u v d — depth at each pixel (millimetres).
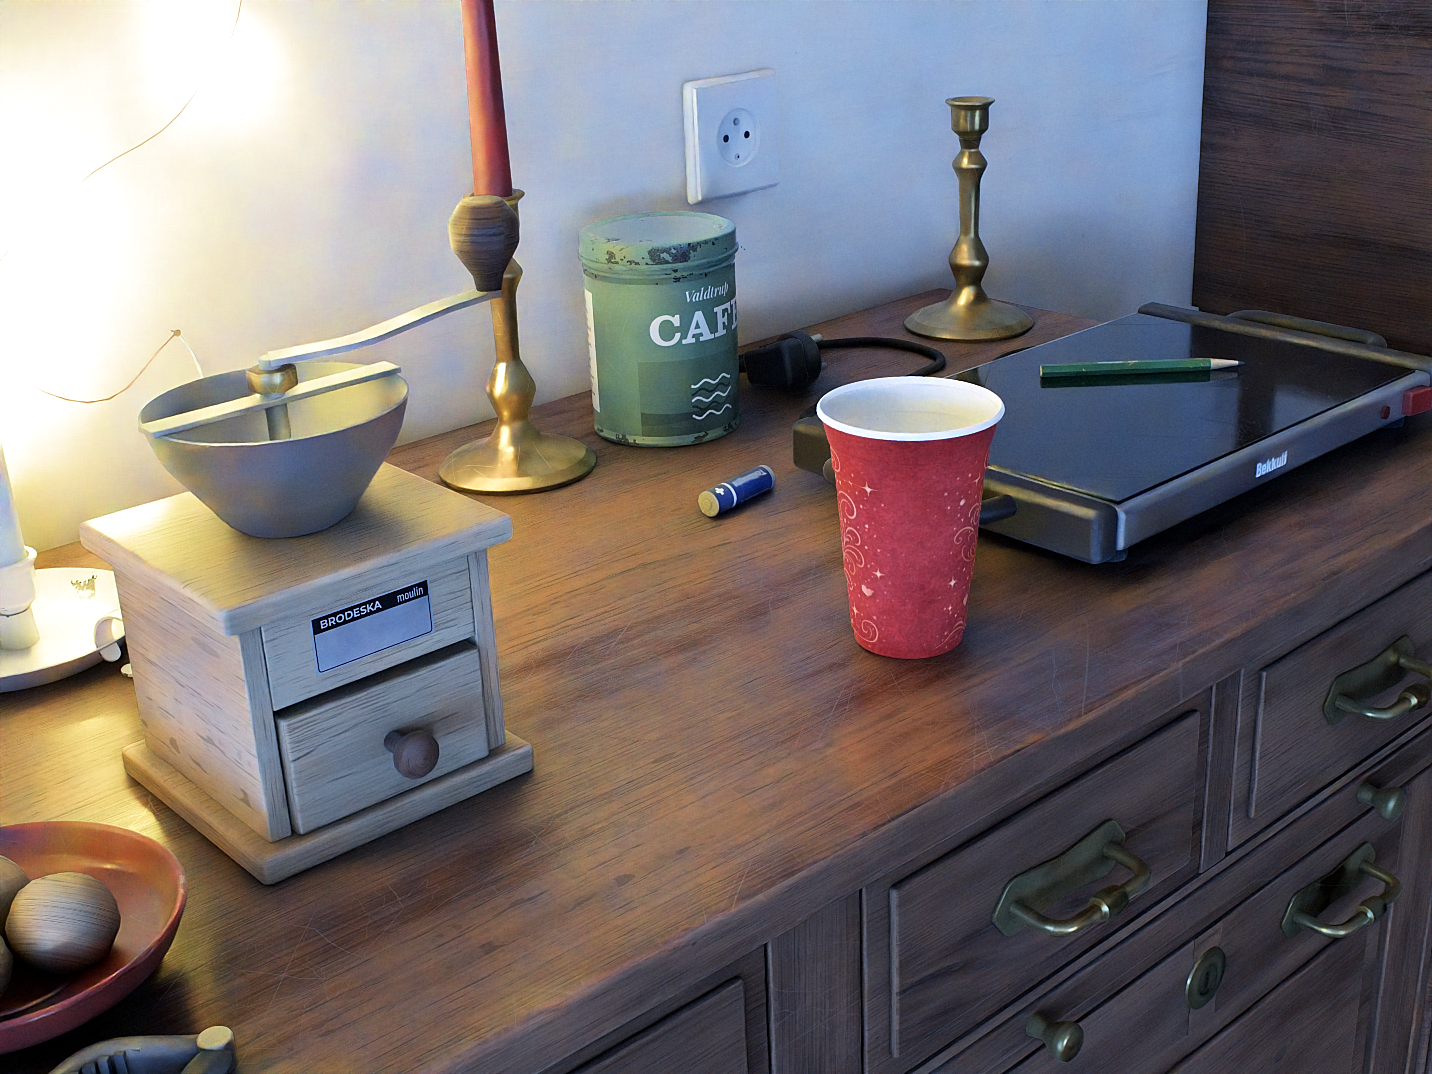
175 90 938
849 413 786
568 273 1144
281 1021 558
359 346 647
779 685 759
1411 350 1491
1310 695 907
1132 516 848
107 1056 523
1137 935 854
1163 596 826
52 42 888
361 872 637
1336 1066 1070
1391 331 1487
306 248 1014
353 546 636
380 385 680
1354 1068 1101
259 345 1010
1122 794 806
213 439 677
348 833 646
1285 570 848
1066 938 805
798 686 758
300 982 577
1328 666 912
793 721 729
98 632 791
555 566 892
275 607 601
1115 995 859
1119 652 774
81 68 902
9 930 565
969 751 699
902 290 1363
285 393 649
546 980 572
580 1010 568
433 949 591
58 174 908
